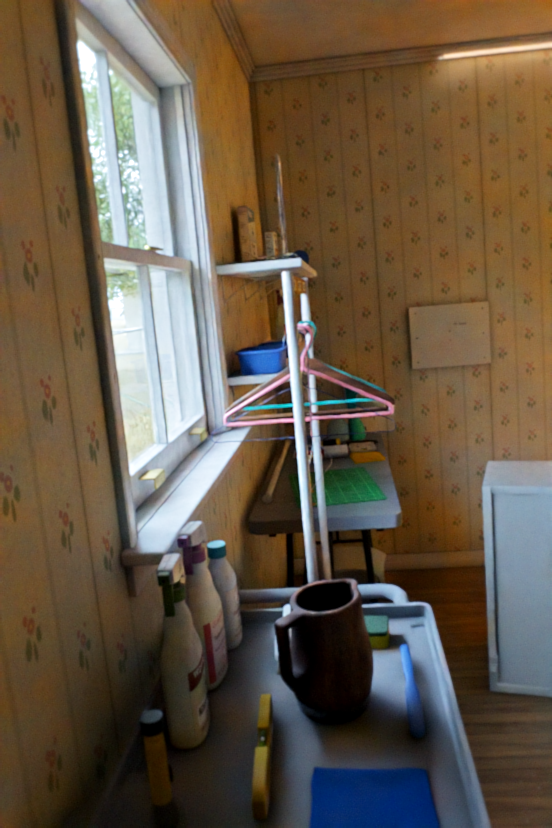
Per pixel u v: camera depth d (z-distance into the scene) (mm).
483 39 3112
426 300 3370
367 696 1016
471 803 815
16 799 718
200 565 1116
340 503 2282
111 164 1490
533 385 3388
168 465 1565
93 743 929
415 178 3282
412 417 3471
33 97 885
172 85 1874
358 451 2959
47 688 809
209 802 860
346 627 982
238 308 2487
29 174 860
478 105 3201
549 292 3309
